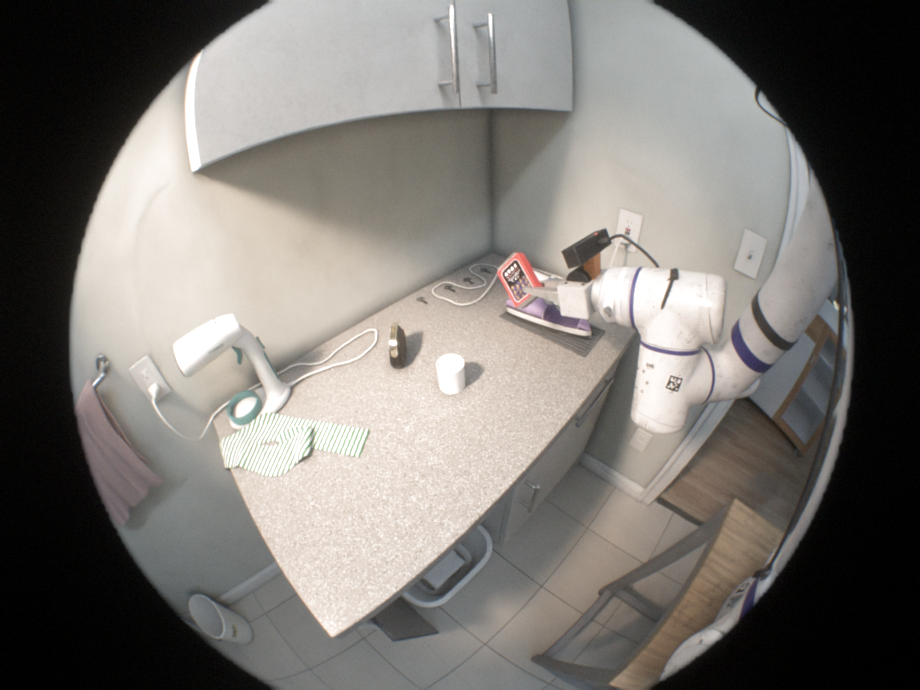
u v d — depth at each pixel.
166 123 0.312
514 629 0.928
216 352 0.513
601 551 1.143
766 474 1.206
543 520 1.291
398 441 0.607
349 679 0.717
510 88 0.532
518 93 0.553
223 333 0.519
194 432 0.643
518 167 0.959
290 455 0.577
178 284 0.506
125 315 0.418
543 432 0.607
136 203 0.351
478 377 0.728
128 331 0.435
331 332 0.871
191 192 0.448
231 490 0.786
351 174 0.704
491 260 1.165
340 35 0.278
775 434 1.385
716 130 0.483
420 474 0.552
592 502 1.329
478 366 0.754
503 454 0.576
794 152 0.300
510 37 0.457
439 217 0.973
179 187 0.421
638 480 1.249
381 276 0.917
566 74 0.621
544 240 1.045
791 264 0.247
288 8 0.188
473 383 0.715
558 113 0.760
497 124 0.915
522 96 0.565
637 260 0.842
